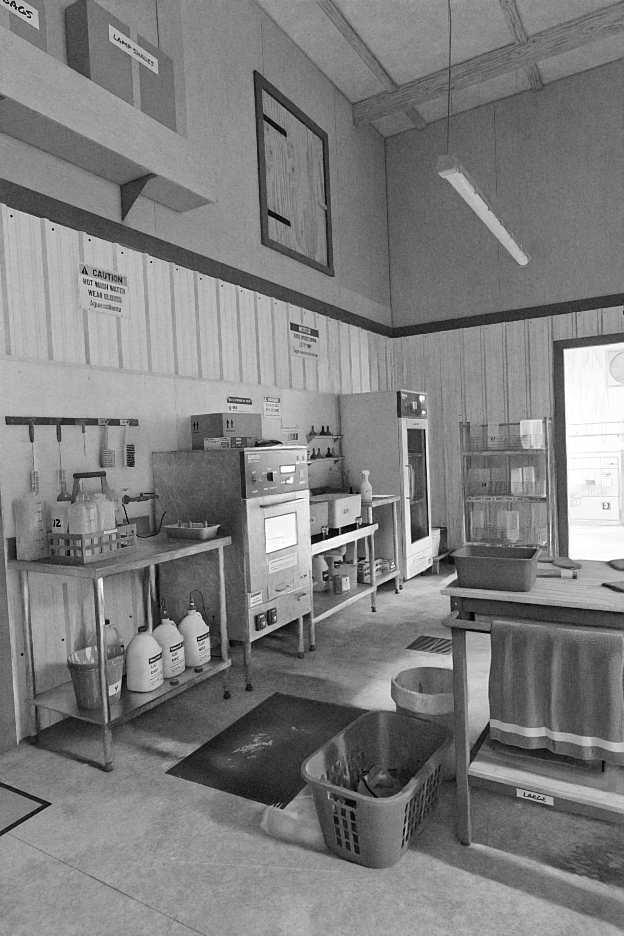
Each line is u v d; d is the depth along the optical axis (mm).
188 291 3921
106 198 3322
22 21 2596
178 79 3697
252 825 2132
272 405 4696
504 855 1923
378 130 6584
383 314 6630
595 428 10386
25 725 2877
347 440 5619
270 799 2284
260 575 3299
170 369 3768
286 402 4880
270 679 3474
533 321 6050
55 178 3042
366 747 2346
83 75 2934
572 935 1604
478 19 4912
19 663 2855
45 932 1692
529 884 1794
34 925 1719
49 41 2913
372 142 6463
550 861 1887
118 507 3096
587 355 10384
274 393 4730
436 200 6481
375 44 5165
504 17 4902
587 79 5656
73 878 1903
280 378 4854
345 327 5873
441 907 1720
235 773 2474
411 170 6608
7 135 2821
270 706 3102
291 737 2762
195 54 3994
